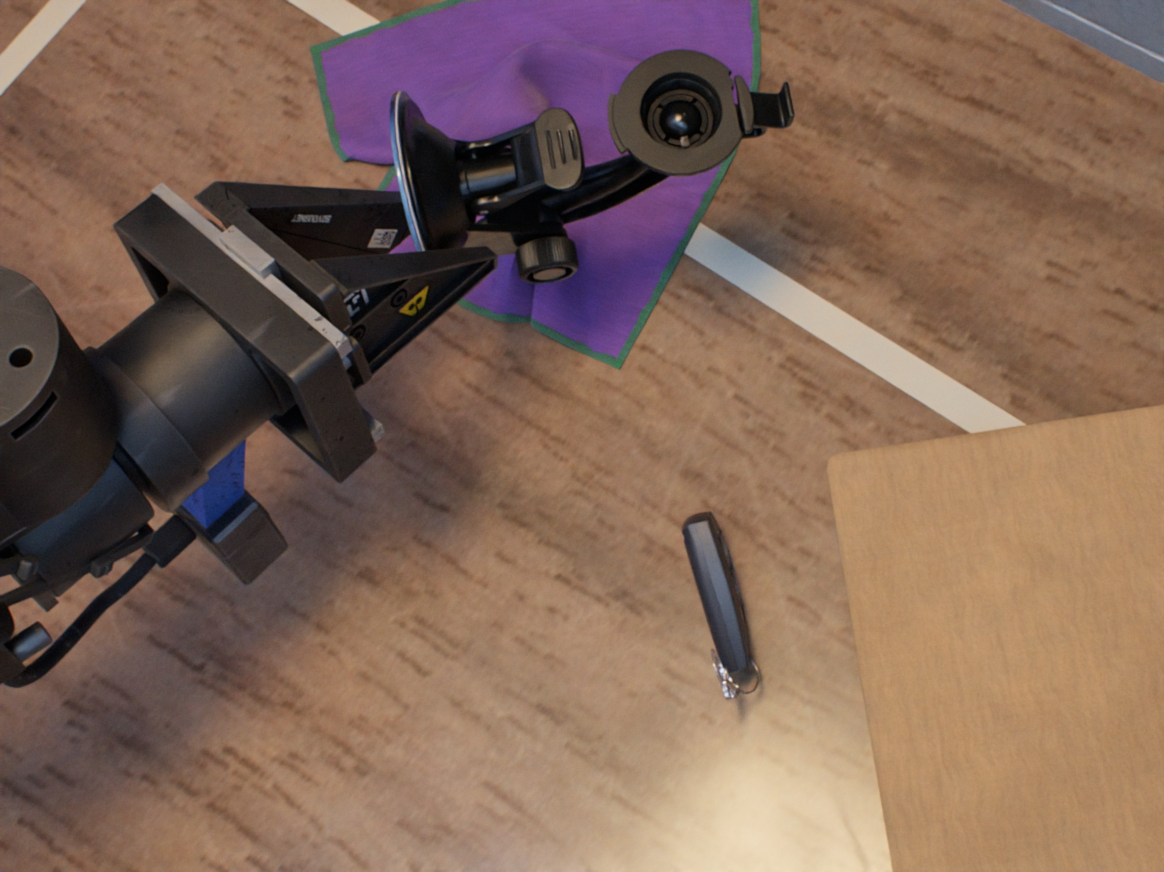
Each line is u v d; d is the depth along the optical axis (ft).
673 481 2.429
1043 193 2.494
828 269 2.506
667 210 2.575
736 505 2.403
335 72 2.754
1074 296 2.432
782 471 2.409
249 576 2.187
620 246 2.564
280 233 2.029
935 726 2.242
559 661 2.364
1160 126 2.502
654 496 2.426
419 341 2.569
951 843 2.189
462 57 2.727
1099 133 2.513
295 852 2.330
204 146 2.749
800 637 2.324
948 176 2.527
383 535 2.470
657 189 2.589
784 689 2.303
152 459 1.863
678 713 2.314
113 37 2.850
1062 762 2.202
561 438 2.479
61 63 2.848
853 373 2.444
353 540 2.474
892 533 2.340
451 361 2.549
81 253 2.715
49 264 2.717
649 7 2.704
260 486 2.527
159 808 2.381
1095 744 2.204
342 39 2.774
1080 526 2.303
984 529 2.322
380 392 2.550
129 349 1.892
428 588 2.431
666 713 2.316
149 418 1.857
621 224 2.578
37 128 2.810
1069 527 2.305
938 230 2.500
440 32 2.749
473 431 2.504
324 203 2.063
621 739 2.314
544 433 2.486
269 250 1.908
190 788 2.384
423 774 2.340
